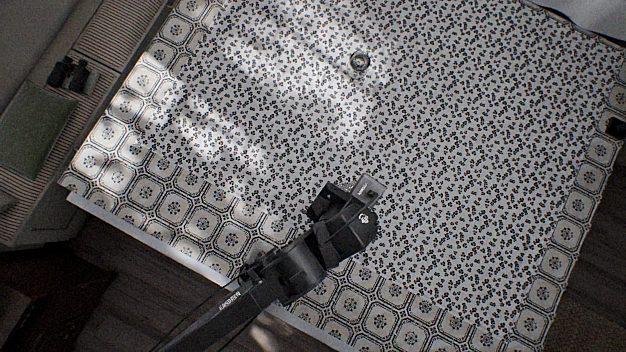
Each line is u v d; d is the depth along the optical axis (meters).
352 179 1.000
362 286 0.955
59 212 1.599
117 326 1.774
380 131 1.025
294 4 1.080
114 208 0.968
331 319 0.939
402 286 0.957
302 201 0.986
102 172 0.982
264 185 0.990
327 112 1.029
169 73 1.034
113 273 1.774
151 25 1.543
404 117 1.034
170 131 1.006
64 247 1.783
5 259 1.378
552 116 1.048
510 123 1.041
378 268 0.963
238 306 0.465
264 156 1.003
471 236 0.985
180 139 1.003
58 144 1.416
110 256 1.826
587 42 1.090
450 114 1.039
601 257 1.902
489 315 0.952
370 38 1.070
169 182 0.984
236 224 0.971
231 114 1.019
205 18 1.065
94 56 1.511
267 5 1.077
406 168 1.010
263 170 0.996
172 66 1.038
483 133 1.033
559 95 1.059
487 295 0.961
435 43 1.074
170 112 1.015
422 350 0.934
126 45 1.500
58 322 1.468
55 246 1.783
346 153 1.011
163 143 1.000
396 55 1.064
